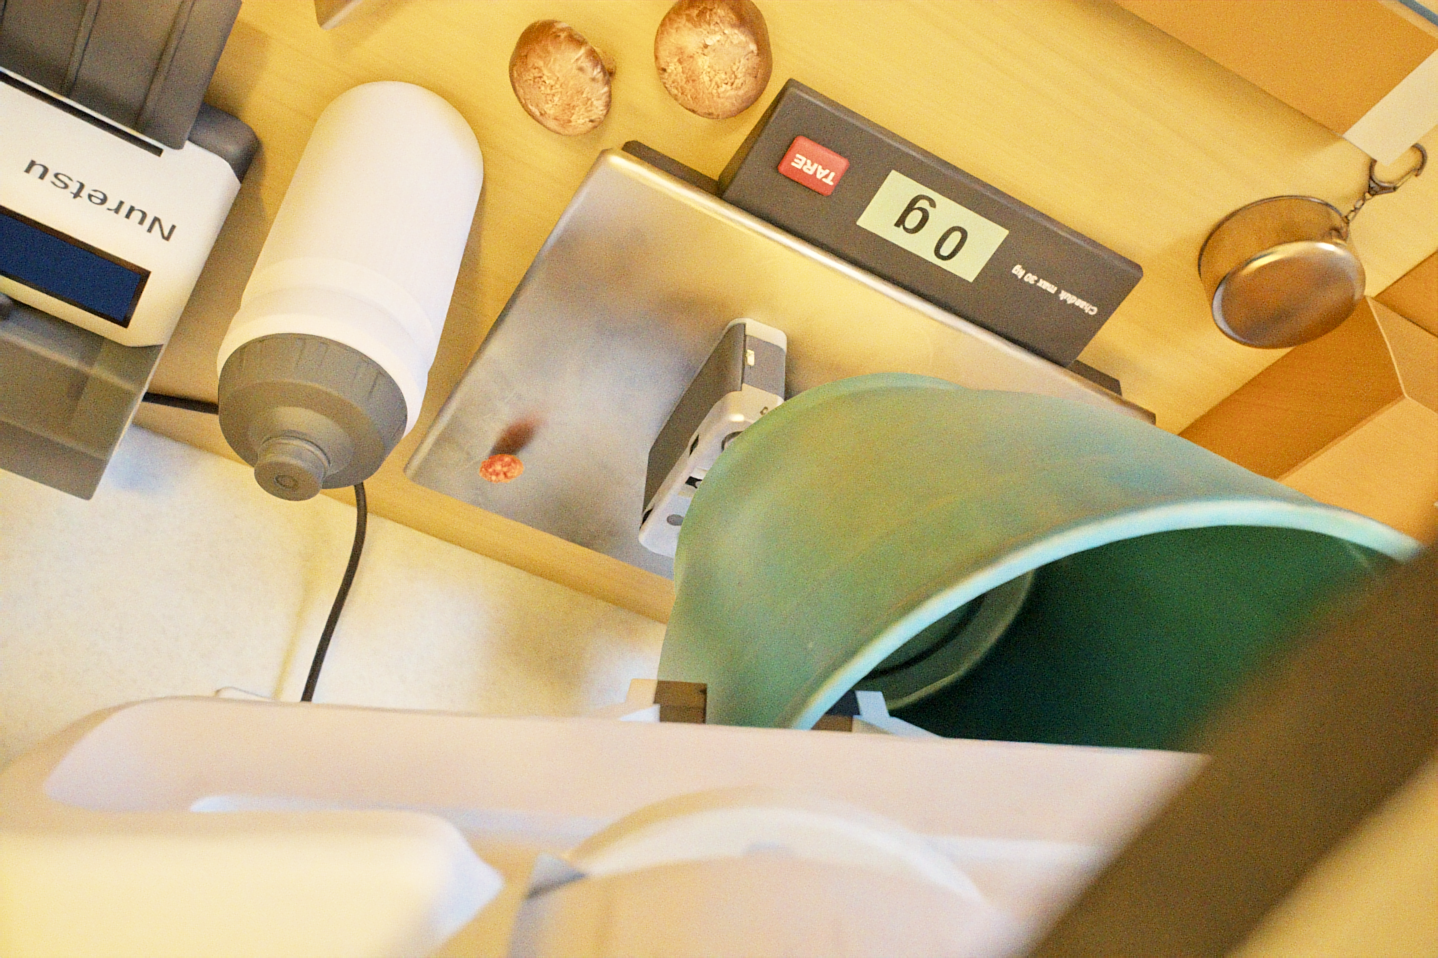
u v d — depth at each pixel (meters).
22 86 0.528
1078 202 0.600
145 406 0.744
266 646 0.727
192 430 0.757
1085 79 0.553
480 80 0.571
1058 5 0.529
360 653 0.753
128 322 0.548
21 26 0.513
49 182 0.511
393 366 0.480
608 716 0.231
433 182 0.537
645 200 0.564
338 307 0.473
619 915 0.099
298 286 0.486
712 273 0.593
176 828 0.143
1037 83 0.556
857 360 0.627
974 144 0.580
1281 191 0.589
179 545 0.733
